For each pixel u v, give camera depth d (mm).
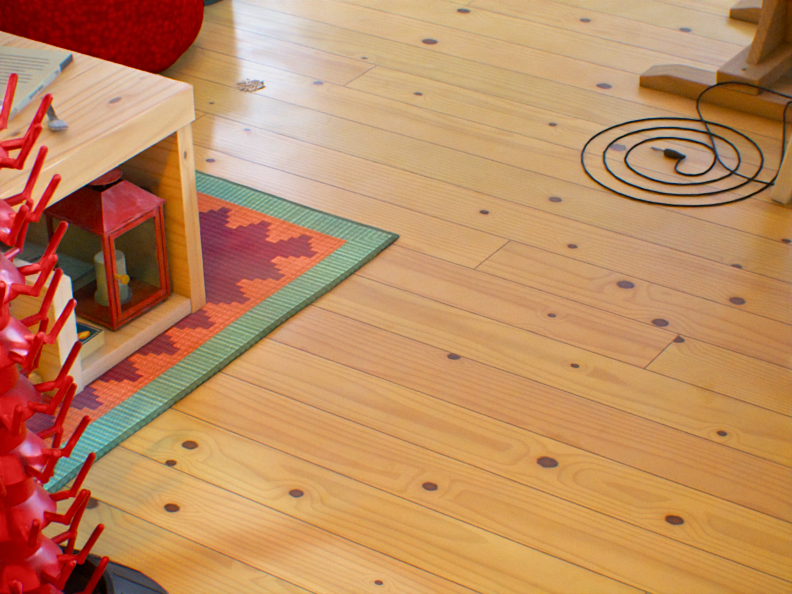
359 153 3768
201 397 3077
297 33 4256
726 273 3358
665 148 3757
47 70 3125
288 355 3174
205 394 3084
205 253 3445
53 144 2935
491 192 3623
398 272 3387
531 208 3568
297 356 3170
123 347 3147
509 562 2715
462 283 3351
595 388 3072
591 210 3557
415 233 3501
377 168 3714
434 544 2753
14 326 2322
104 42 3900
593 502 2825
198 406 3056
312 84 4035
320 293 3322
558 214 3547
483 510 2816
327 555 2737
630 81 4013
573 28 4245
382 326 3241
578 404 3036
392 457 2931
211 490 2871
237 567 2719
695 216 3529
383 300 3310
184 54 4179
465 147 3779
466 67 4087
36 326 3020
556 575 2688
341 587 2678
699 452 2921
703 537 2749
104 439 2975
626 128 3833
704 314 3248
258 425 3009
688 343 3175
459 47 4174
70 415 3031
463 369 3127
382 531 2780
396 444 2958
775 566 2690
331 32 4256
